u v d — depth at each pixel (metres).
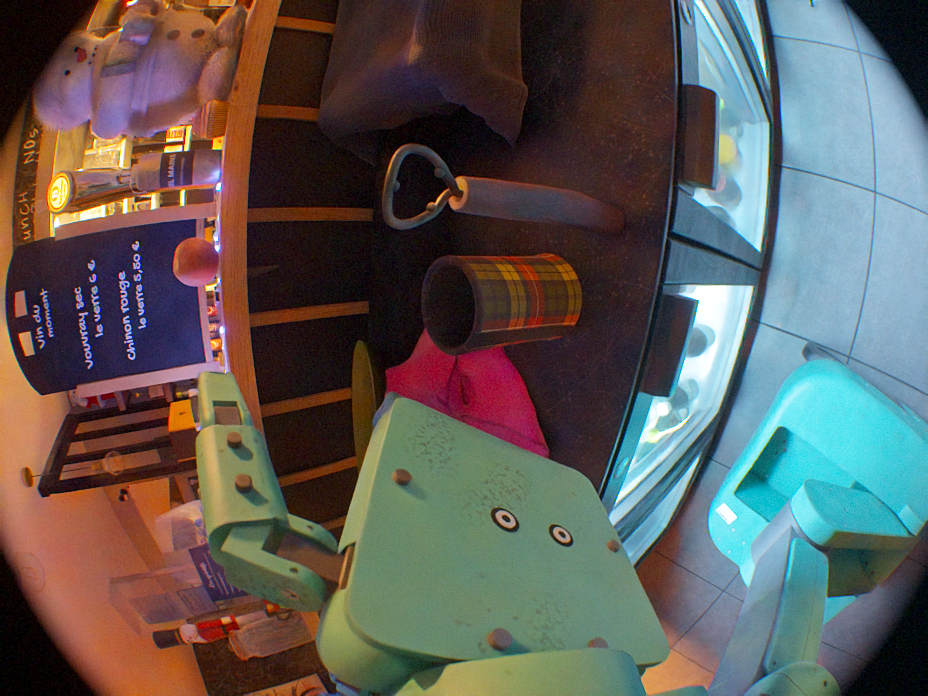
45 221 0.798
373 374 0.633
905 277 0.443
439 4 0.242
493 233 0.404
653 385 0.313
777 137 0.676
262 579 0.052
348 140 0.521
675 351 0.298
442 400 0.506
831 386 0.463
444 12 0.246
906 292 0.447
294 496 0.733
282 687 1.998
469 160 0.415
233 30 0.351
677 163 0.247
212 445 0.068
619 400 0.312
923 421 0.367
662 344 0.301
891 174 0.404
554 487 0.112
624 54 0.236
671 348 0.298
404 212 0.544
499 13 0.277
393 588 0.052
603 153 0.282
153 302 0.563
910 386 0.453
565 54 0.281
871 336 0.563
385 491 0.074
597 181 0.293
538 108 0.323
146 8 0.204
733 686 0.193
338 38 0.426
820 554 0.306
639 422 0.346
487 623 0.053
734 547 0.633
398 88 0.309
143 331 0.561
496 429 0.442
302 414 0.695
